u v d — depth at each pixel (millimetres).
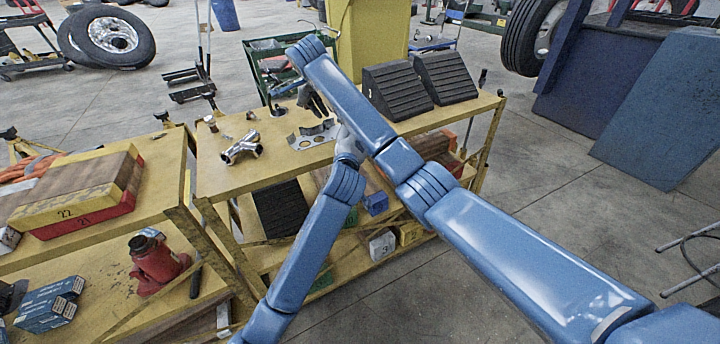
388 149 530
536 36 2531
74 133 2818
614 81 2117
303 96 743
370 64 2913
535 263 285
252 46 2233
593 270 253
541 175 2059
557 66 2357
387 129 545
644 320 203
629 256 1500
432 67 1062
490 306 1313
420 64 1076
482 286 1392
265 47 2248
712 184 1924
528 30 2413
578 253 1525
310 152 824
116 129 2857
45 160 793
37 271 983
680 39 1577
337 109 554
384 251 1380
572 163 2162
